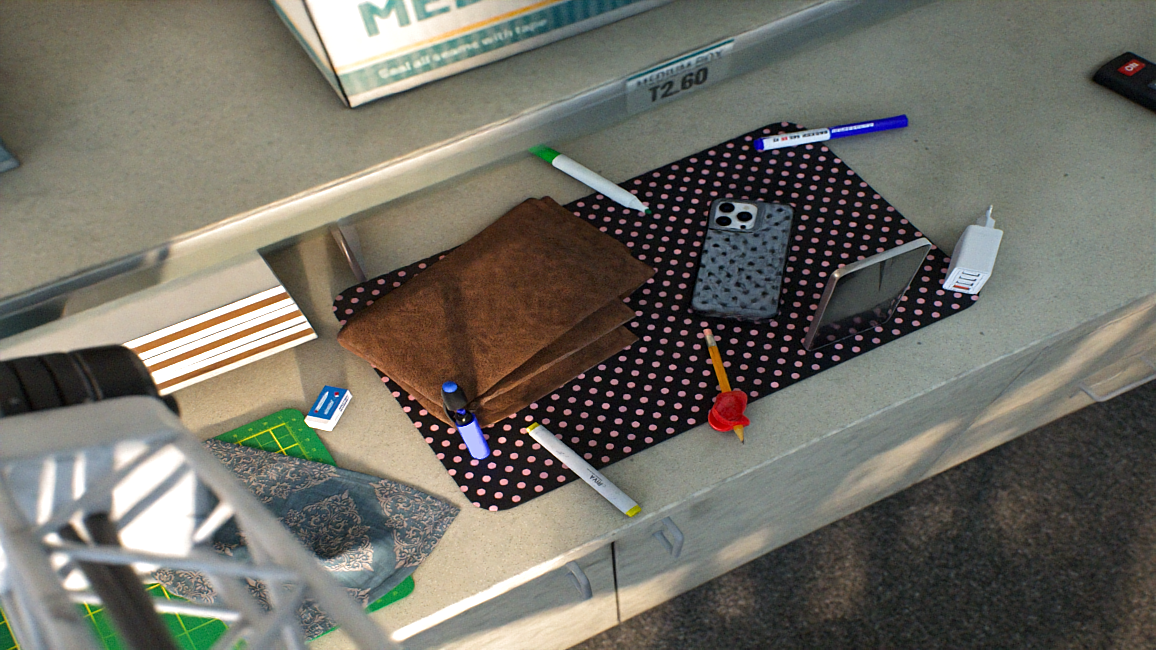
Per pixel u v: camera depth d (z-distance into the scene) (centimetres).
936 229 101.8
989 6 115.6
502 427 92.5
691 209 103.5
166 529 42.9
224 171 53.9
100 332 86.1
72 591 41.0
